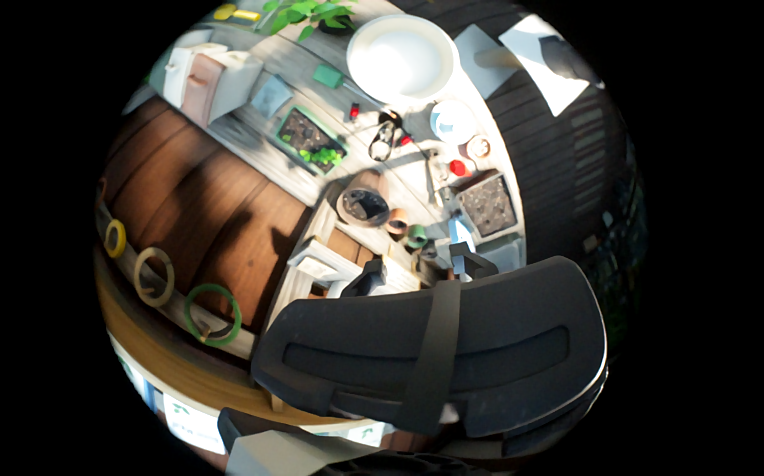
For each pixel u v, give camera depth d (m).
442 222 0.691
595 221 0.932
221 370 0.187
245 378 0.220
